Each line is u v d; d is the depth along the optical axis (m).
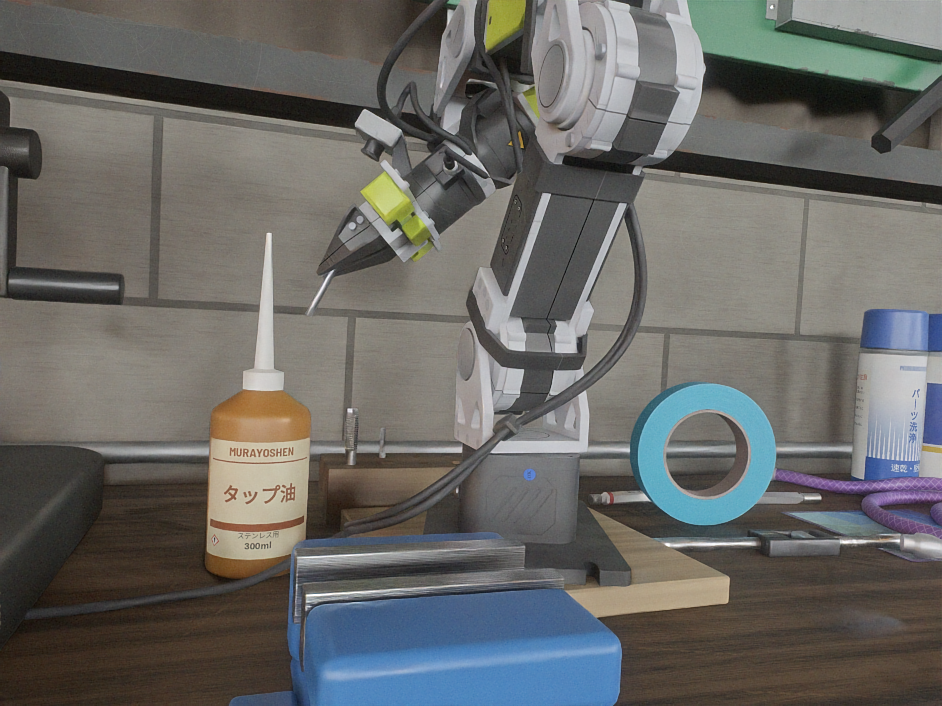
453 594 0.283
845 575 0.538
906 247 1.077
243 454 0.458
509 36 0.482
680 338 0.969
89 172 0.745
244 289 0.796
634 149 0.384
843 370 1.054
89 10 0.821
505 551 0.336
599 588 0.430
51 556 0.429
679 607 0.451
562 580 0.297
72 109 0.738
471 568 0.331
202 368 0.787
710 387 0.653
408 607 0.263
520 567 0.339
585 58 0.373
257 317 0.802
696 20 0.946
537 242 0.449
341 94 0.832
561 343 0.497
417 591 0.279
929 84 1.069
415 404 0.862
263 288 0.483
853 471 0.848
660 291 0.956
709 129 0.982
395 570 0.320
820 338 1.039
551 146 0.418
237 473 0.458
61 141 0.737
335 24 0.903
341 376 0.834
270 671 0.347
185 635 0.382
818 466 1.049
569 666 0.242
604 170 0.426
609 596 0.432
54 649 0.361
